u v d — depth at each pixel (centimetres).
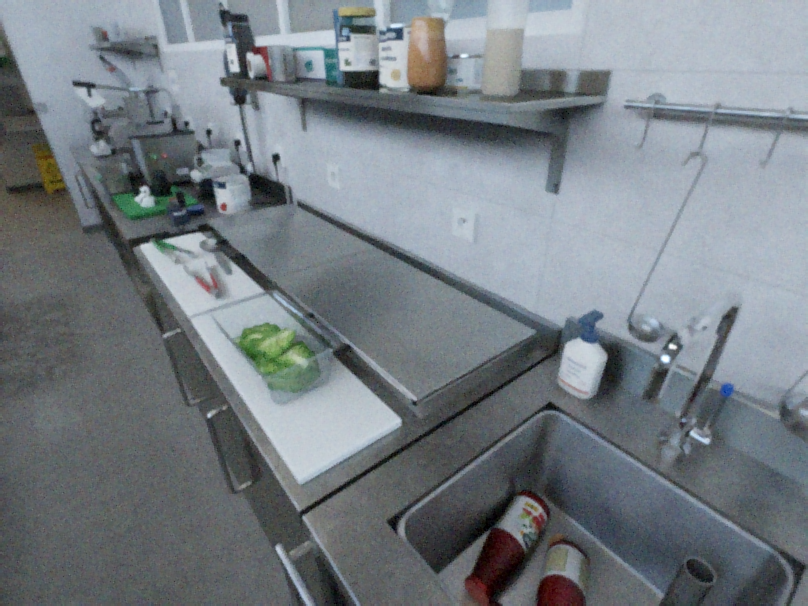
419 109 79.8
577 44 80.9
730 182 69.0
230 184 187.5
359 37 103.4
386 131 133.9
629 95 76.6
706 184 71.7
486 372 93.4
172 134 230.2
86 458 187.0
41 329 276.0
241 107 201.1
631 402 88.4
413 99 80.2
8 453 189.5
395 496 69.6
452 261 128.6
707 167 70.8
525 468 91.8
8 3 335.7
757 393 75.5
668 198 76.9
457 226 119.5
